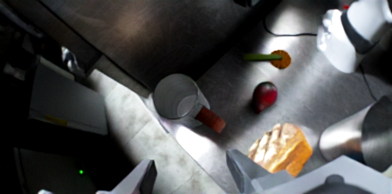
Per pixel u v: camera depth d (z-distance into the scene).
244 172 0.065
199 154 0.357
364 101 0.287
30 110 0.632
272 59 0.383
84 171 1.207
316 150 0.293
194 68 0.422
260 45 0.416
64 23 0.144
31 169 0.655
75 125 1.015
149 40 0.256
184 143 0.374
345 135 0.190
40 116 0.704
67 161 1.097
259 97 0.321
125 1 0.176
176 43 0.309
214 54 0.445
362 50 0.238
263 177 0.053
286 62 0.376
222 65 0.420
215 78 0.413
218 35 0.392
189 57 0.373
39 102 0.728
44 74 0.832
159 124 1.332
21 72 1.375
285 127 0.274
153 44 0.268
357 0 0.184
